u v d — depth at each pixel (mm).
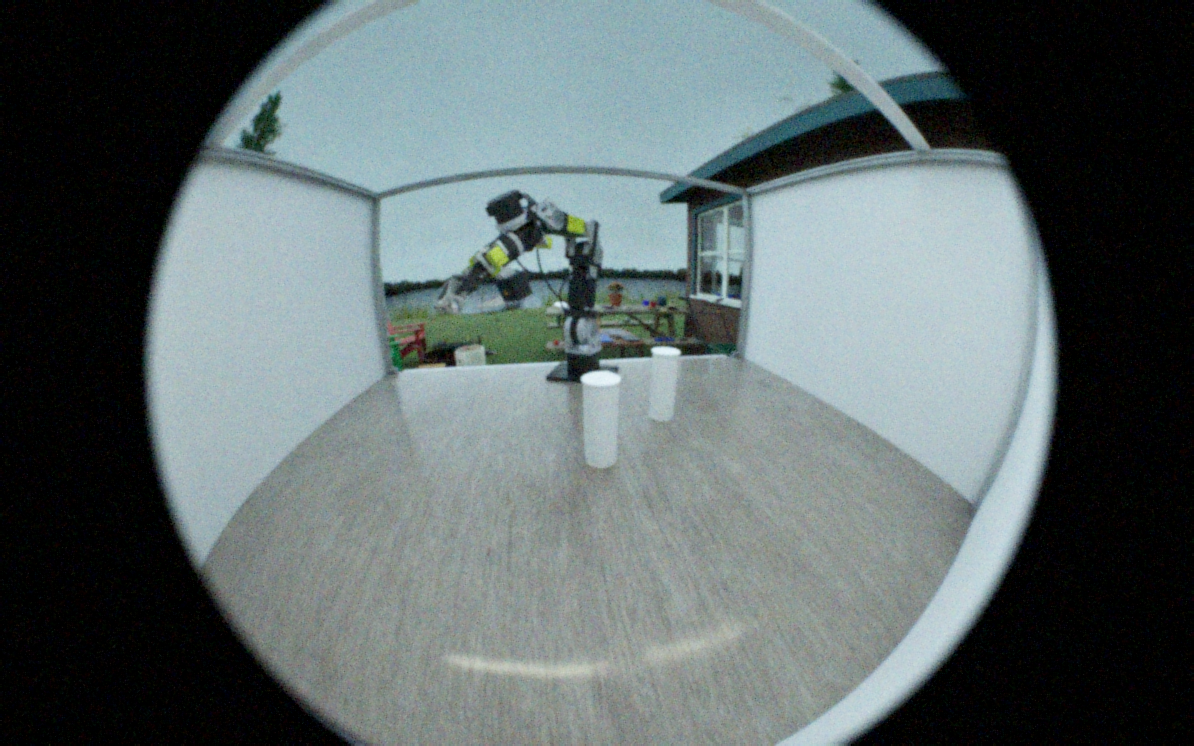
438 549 236
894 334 361
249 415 213
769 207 696
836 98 647
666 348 530
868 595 124
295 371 361
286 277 312
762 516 284
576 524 297
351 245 536
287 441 311
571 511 318
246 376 213
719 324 2986
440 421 515
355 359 600
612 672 128
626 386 706
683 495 340
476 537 264
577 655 144
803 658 97
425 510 289
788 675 86
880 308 392
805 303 628
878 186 309
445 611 165
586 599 202
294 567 123
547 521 300
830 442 411
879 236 354
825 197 475
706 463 403
